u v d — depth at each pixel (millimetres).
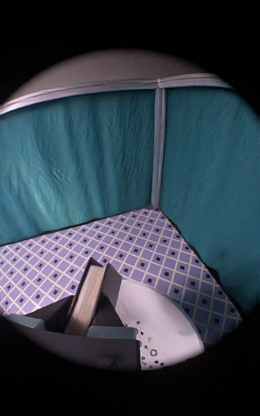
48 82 526
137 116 676
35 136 575
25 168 651
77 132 634
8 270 711
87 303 97
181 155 668
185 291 587
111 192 888
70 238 870
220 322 471
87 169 755
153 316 393
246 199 406
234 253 507
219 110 398
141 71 605
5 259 768
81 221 948
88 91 502
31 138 573
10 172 636
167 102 626
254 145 328
